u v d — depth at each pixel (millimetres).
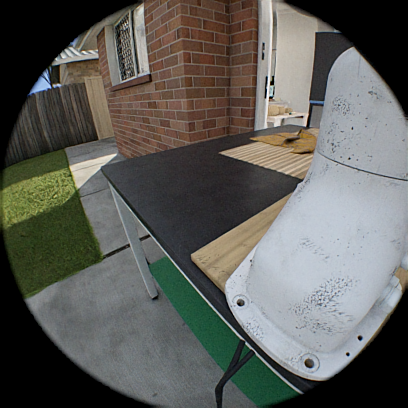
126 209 699
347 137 133
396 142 108
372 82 103
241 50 1389
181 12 1101
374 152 120
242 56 1406
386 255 122
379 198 128
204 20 1228
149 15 1356
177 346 792
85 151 4004
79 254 1313
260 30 1259
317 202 159
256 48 1334
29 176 2914
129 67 2297
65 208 1907
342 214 142
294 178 482
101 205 1905
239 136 944
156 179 505
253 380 504
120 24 2200
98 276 1133
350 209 140
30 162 3743
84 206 1899
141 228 1557
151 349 778
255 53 1348
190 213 358
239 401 590
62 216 1780
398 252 125
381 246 123
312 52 2633
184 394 620
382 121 108
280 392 461
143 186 469
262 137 895
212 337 631
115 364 707
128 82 2079
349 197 142
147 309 951
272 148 725
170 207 379
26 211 1884
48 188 2359
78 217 1759
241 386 491
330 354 131
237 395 612
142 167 592
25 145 3895
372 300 115
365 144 123
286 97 3291
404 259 140
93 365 686
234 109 1684
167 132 1832
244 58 1401
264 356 165
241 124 1688
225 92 1626
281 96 3356
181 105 1492
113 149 3961
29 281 1078
